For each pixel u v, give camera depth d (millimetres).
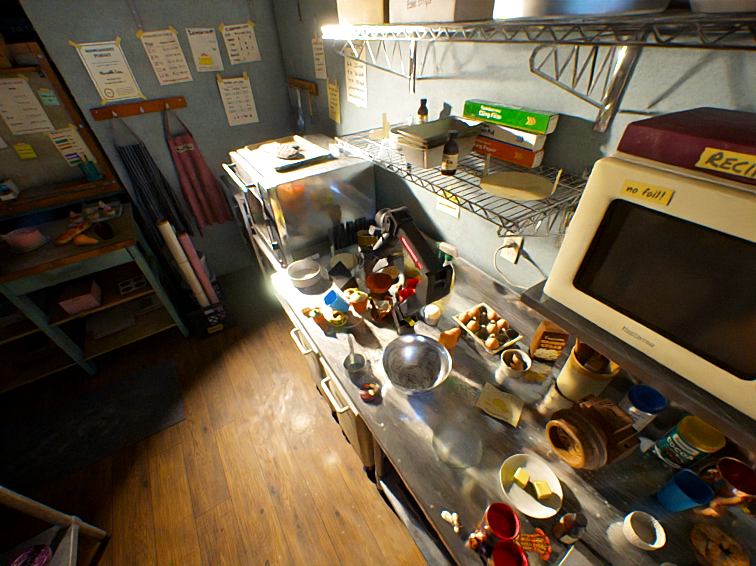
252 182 1621
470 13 741
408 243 933
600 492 817
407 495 1416
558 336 1041
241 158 1777
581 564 688
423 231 1669
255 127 2466
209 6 1972
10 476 1793
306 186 1529
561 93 879
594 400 865
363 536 1511
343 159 1664
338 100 1882
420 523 1338
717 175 430
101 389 2200
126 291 2200
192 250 2213
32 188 2035
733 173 415
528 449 905
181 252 2160
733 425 475
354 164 1604
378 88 1533
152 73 1999
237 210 2734
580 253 585
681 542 735
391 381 998
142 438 1923
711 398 507
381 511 1583
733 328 450
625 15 534
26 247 1878
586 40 499
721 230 416
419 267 922
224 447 1861
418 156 983
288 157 1677
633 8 527
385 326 1287
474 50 1046
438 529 779
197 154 2315
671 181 439
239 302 2821
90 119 1963
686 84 674
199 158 2337
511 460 870
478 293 1408
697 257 453
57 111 1917
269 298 2842
